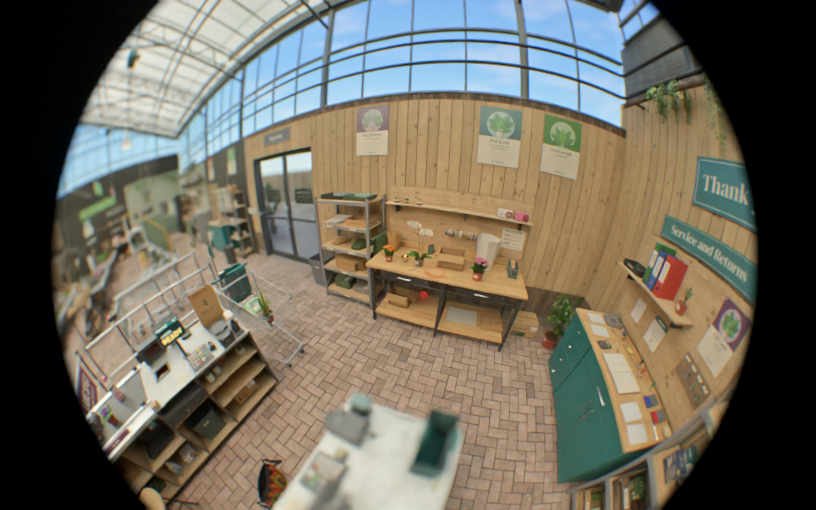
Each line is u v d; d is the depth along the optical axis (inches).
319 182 121.70
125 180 118.72
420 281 91.61
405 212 109.19
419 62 69.26
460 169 90.66
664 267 27.25
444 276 87.24
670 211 29.33
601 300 71.42
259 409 55.76
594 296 78.57
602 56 35.30
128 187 126.80
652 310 35.52
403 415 36.08
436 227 106.43
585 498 17.35
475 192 92.67
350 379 77.11
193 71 78.45
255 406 55.97
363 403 32.71
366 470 25.22
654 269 31.64
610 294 64.82
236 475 28.90
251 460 36.45
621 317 52.79
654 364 27.57
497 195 89.22
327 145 108.92
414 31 64.64
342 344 94.61
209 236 201.12
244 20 52.46
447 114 81.28
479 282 84.61
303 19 68.81
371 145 100.08
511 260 92.67
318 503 11.90
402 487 22.54
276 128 115.88
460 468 44.40
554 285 94.27
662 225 33.52
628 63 27.90
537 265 94.41
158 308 79.03
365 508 18.25
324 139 107.85
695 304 16.45
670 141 22.34
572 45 40.56
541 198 81.37
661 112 21.05
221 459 31.35
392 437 32.04
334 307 119.97
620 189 60.37
